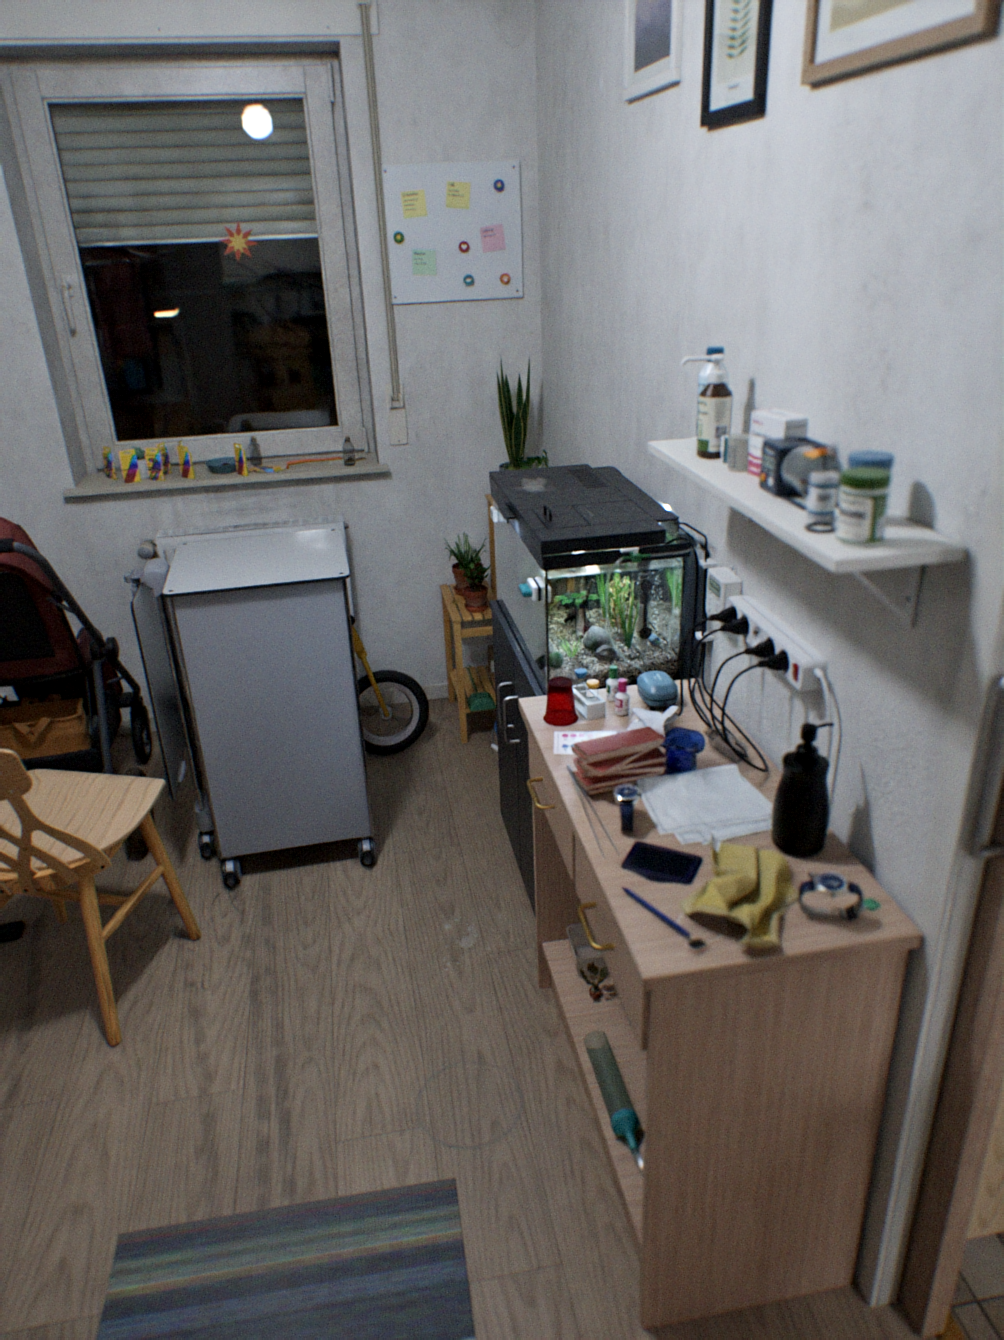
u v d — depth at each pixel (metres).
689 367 1.973
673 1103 1.390
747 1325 1.596
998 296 1.060
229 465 3.264
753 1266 1.580
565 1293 1.654
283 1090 2.065
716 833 1.545
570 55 2.567
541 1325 1.608
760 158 1.572
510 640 2.344
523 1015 2.232
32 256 3.013
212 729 2.525
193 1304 1.658
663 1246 1.518
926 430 1.213
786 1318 1.603
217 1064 2.137
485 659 3.715
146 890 2.322
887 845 1.414
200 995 2.332
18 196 2.938
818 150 1.394
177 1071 2.124
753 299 1.652
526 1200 1.812
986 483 1.112
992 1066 1.318
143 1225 1.798
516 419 3.196
